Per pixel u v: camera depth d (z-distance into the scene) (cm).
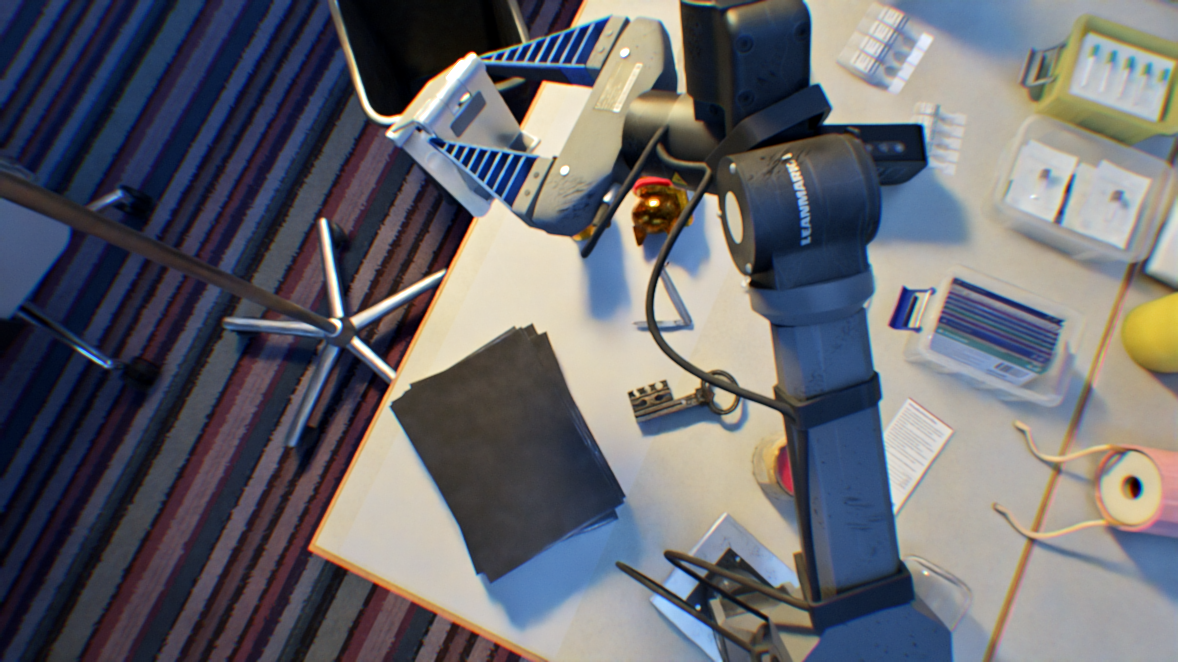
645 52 43.1
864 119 89.3
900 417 83.7
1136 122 83.3
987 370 82.3
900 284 86.2
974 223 87.2
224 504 156.0
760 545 80.5
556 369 82.3
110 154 168.0
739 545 80.6
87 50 171.9
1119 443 83.2
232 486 156.5
